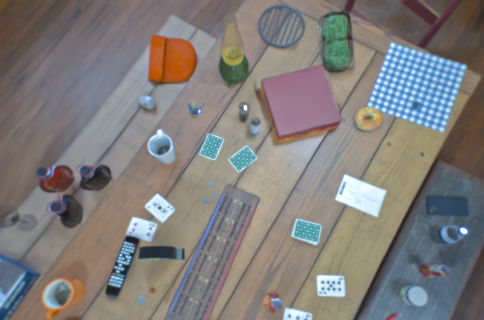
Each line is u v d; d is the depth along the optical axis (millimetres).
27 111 2308
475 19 2478
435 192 1740
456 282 1646
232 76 1538
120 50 2415
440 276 1651
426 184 1750
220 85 1528
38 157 2238
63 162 1765
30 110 2310
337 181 1432
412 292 1554
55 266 1350
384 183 1431
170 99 1848
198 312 1291
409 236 1690
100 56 2403
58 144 2259
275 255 1362
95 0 2499
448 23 2472
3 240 1679
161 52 1864
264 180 1430
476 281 2085
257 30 1591
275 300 1191
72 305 1299
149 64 1855
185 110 1500
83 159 1769
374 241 1377
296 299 1326
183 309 1293
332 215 1399
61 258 1357
